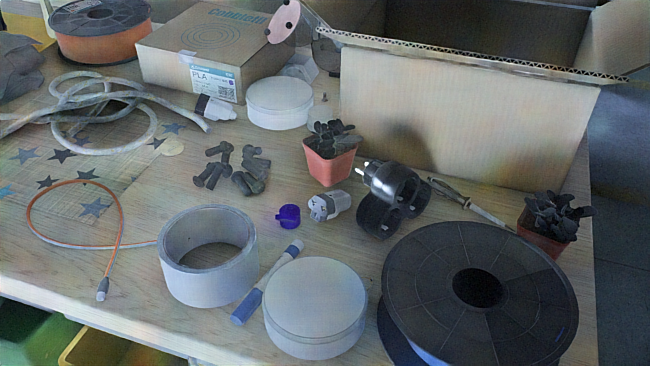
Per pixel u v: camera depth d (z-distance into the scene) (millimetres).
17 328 1312
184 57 934
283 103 886
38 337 1122
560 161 726
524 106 695
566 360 572
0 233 710
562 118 688
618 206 2028
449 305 546
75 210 741
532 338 517
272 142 868
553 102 679
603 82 594
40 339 1130
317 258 629
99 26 1040
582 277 659
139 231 714
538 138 716
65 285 645
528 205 648
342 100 784
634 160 2244
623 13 750
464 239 616
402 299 551
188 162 827
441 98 728
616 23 741
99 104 927
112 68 1051
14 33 1164
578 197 771
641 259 1827
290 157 838
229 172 797
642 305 1681
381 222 672
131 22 1058
